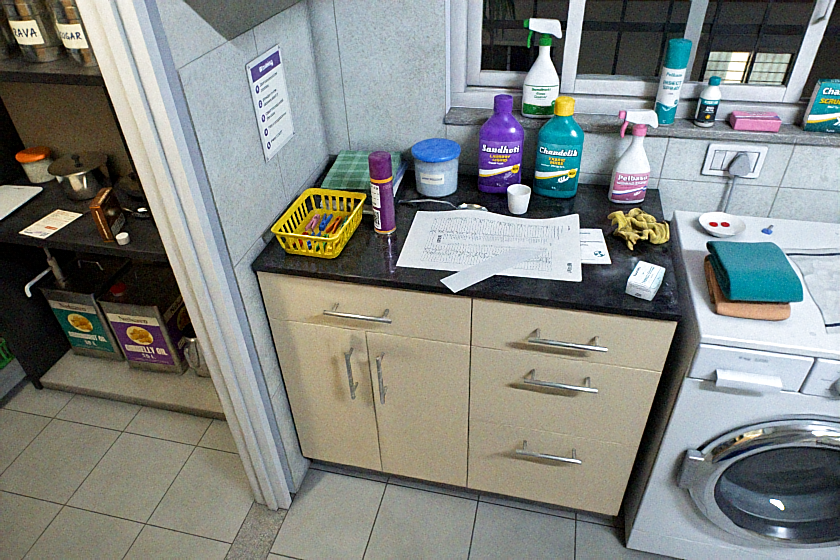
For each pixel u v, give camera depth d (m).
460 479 1.735
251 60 1.301
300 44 1.529
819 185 1.507
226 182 1.258
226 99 1.222
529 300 1.258
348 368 1.487
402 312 1.385
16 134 2.049
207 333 1.399
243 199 1.336
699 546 1.587
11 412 2.194
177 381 2.222
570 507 1.771
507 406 1.494
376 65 1.596
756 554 1.549
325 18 1.553
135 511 1.843
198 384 2.205
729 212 1.608
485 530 1.748
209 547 1.738
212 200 1.225
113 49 0.985
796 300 1.149
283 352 1.578
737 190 1.566
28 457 2.025
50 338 2.293
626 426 1.435
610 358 1.317
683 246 1.420
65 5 1.449
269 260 1.402
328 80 1.656
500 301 1.294
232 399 1.519
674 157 1.553
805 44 1.393
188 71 1.088
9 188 1.970
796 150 1.470
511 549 1.698
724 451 1.293
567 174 1.541
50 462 2.005
